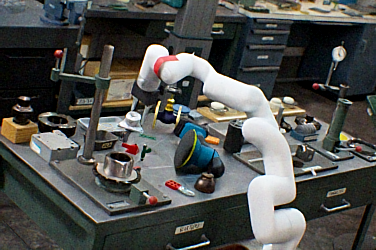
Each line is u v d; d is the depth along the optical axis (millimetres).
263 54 6164
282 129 3199
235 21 5658
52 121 2680
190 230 2451
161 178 2500
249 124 2167
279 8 6299
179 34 4516
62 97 4308
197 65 2372
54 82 4263
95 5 4814
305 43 7522
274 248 2178
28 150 2457
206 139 2922
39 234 3685
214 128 3063
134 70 5329
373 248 4381
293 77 7710
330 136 3124
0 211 3806
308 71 7596
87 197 2237
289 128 3286
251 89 2228
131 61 5530
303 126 3232
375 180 3242
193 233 2470
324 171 2935
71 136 2607
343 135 3436
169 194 2397
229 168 2728
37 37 4011
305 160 2942
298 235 2161
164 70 2304
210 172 2581
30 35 3974
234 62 6045
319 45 7472
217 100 2261
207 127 3096
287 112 3512
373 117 3924
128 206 2214
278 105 3516
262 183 2103
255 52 6080
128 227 2228
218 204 2500
